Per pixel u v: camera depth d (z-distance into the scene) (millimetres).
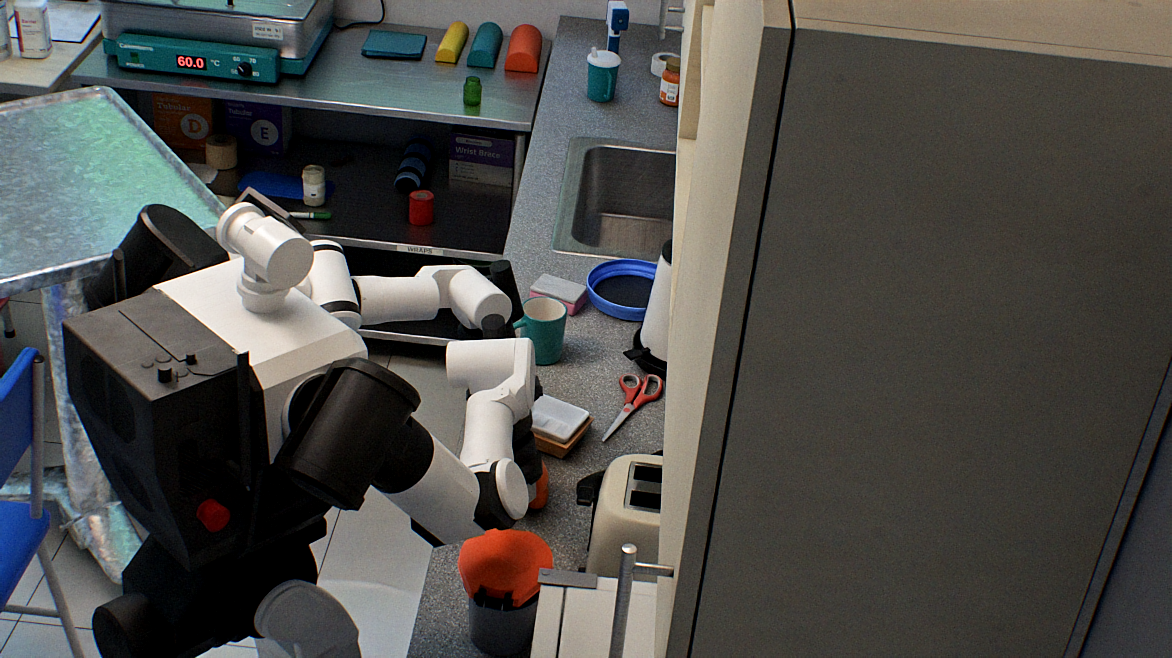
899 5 922
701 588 1126
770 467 1054
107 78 3567
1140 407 1003
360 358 1614
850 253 954
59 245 2659
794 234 950
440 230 3835
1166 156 901
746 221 949
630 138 3364
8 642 3069
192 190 2871
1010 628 1120
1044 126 897
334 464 1565
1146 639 1011
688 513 1084
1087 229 932
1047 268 950
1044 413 1011
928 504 1061
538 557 1940
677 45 3861
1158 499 1017
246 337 1675
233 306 1728
